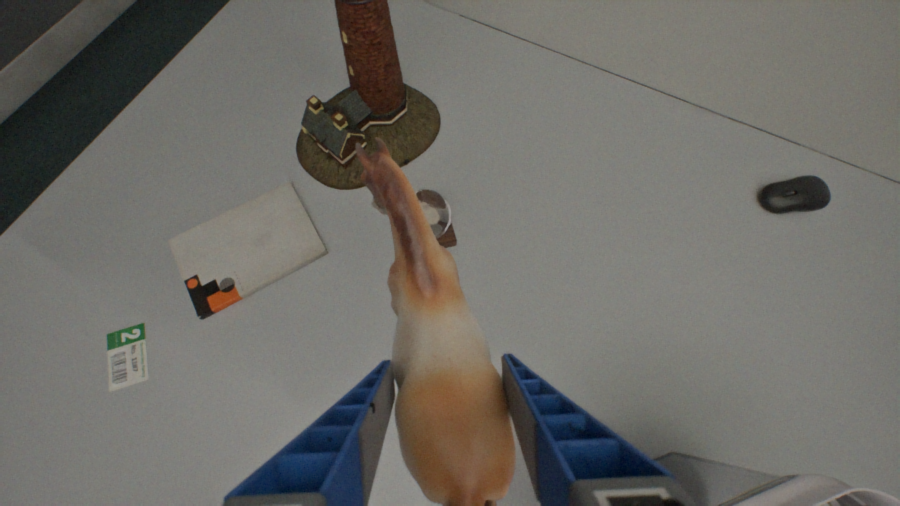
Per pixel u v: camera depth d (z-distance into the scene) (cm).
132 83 169.3
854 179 66.6
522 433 12.9
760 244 62.1
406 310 18.7
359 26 47.3
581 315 57.6
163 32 179.8
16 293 57.2
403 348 17.6
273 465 9.5
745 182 66.0
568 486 8.1
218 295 56.2
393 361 17.9
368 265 59.7
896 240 62.8
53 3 160.0
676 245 61.8
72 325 55.8
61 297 57.1
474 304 57.9
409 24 77.2
